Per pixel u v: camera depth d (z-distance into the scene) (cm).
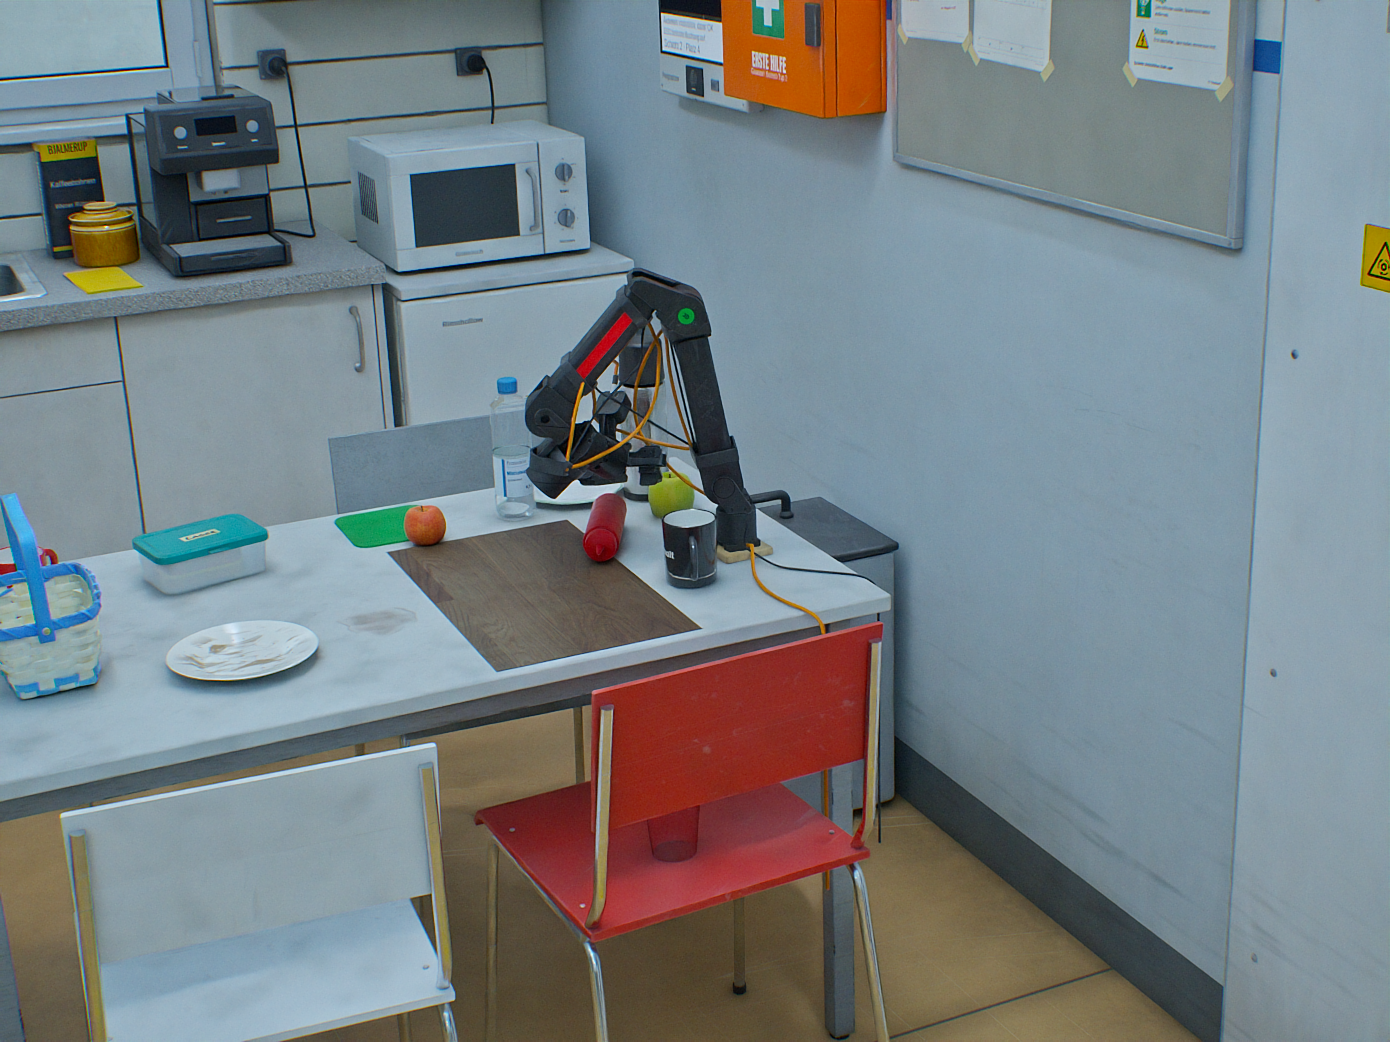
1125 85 275.0
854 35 332.0
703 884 259.7
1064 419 305.2
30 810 237.8
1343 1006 267.7
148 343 407.9
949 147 319.9
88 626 250.1
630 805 243.7
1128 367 287.7
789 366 390.7
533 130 455.3
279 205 469.6
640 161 442.7
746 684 244.8
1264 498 265.0
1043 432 311.2
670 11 399.4
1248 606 272.1
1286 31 246.1
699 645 265.9
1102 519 300.3
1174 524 283.9
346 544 304.1
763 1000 313.5
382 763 220.2
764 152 384.9
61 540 411.9
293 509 431.6
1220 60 255.8
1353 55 236.2
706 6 383.3
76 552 413.9
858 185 352.6
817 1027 306.0
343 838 222.8
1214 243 262.5
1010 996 312.4
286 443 426.7
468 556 297.0
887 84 337.3
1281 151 250.5
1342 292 244.7
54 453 406.1
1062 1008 308.7
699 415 285.2
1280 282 254.9
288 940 250.6
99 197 437.5
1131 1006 308.7
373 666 258.9
